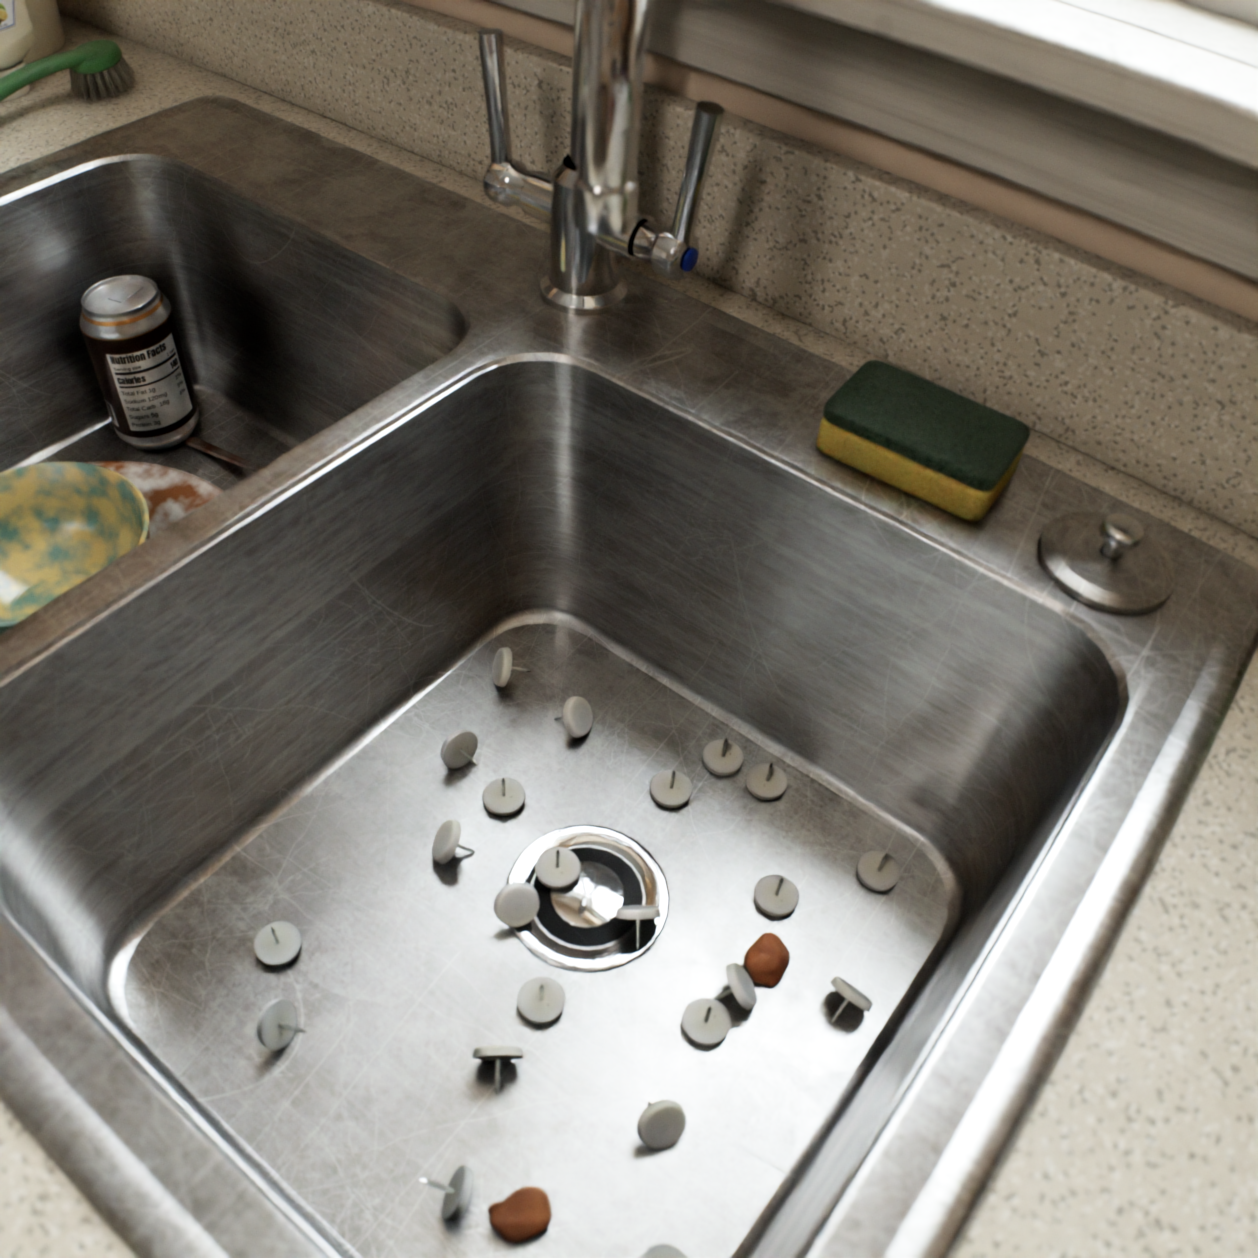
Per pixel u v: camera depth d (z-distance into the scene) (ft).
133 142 2.550
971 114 1.750
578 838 2.068
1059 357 1.871
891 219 1.922
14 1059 1.100
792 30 1.856
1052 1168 1.112
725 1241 1.610
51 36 2.910
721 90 2.055
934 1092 1.155
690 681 2.313
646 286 2.204
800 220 2.039
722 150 2.056
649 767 2.194
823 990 1.897
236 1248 1.004
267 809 2.050
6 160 2.484
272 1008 1.733
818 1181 1.345
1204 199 1.599
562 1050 1.797
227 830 1.983
